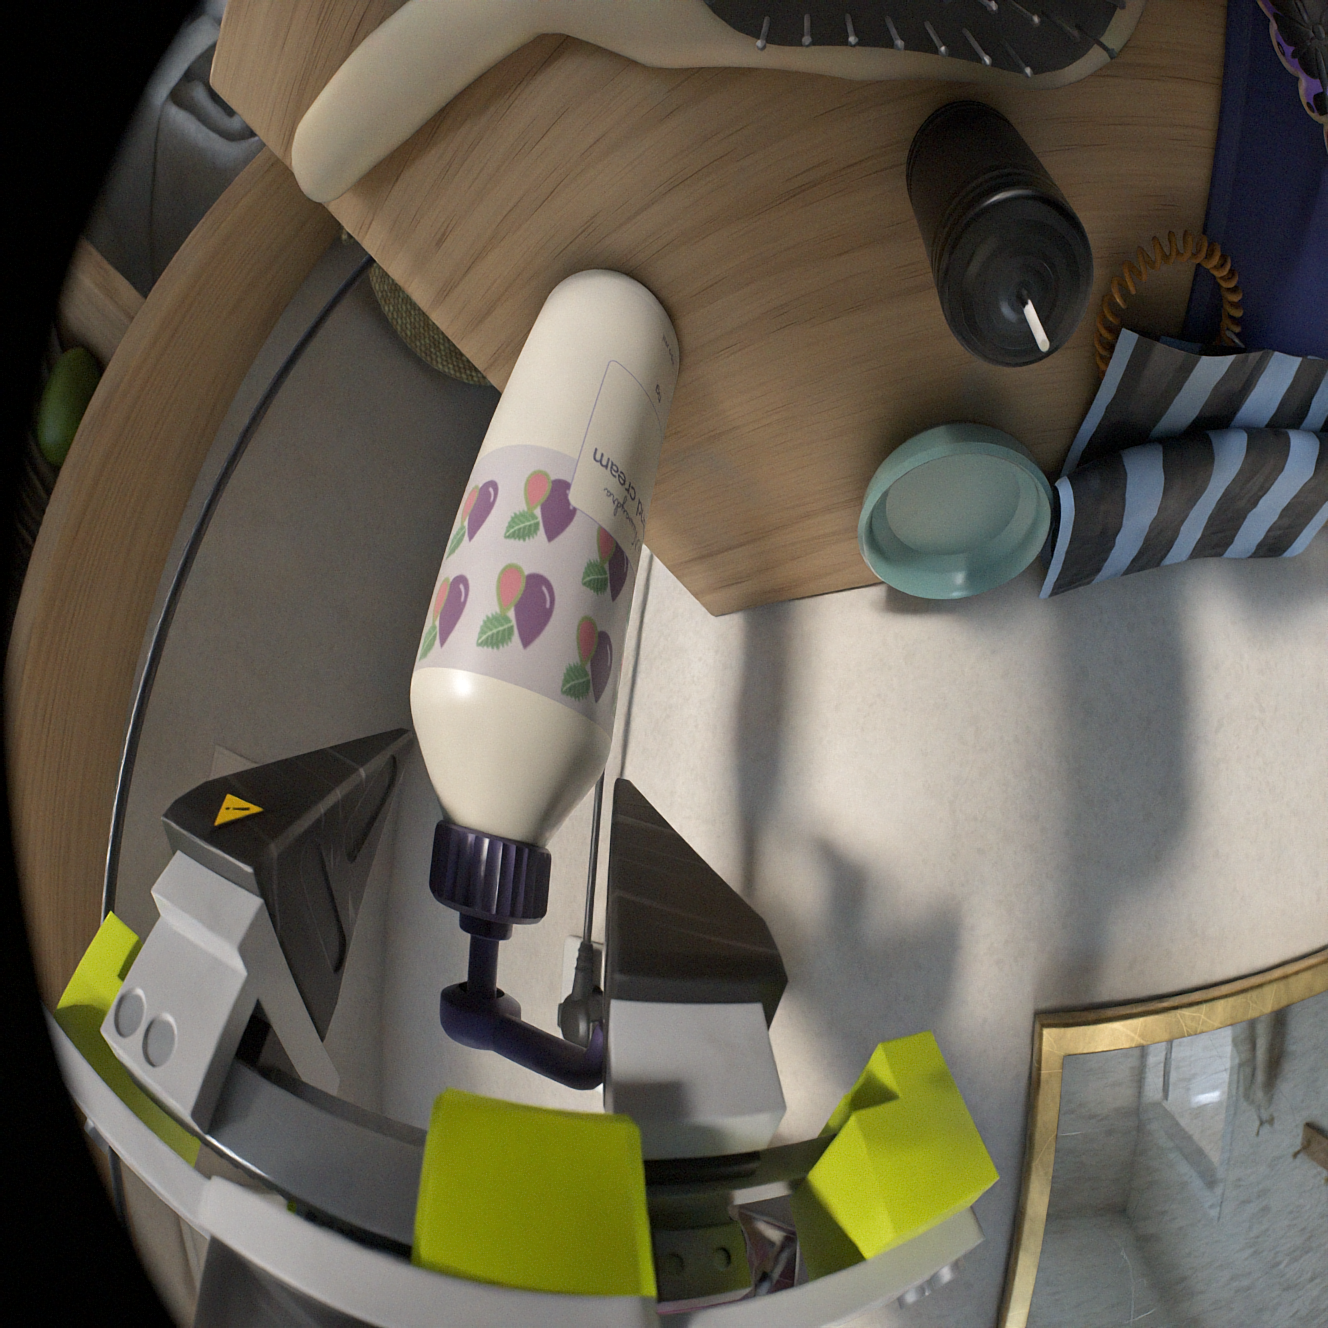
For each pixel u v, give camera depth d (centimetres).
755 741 26.5
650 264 11.5
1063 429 14.6
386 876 46.9
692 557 24.7
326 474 40.1
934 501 18.2
